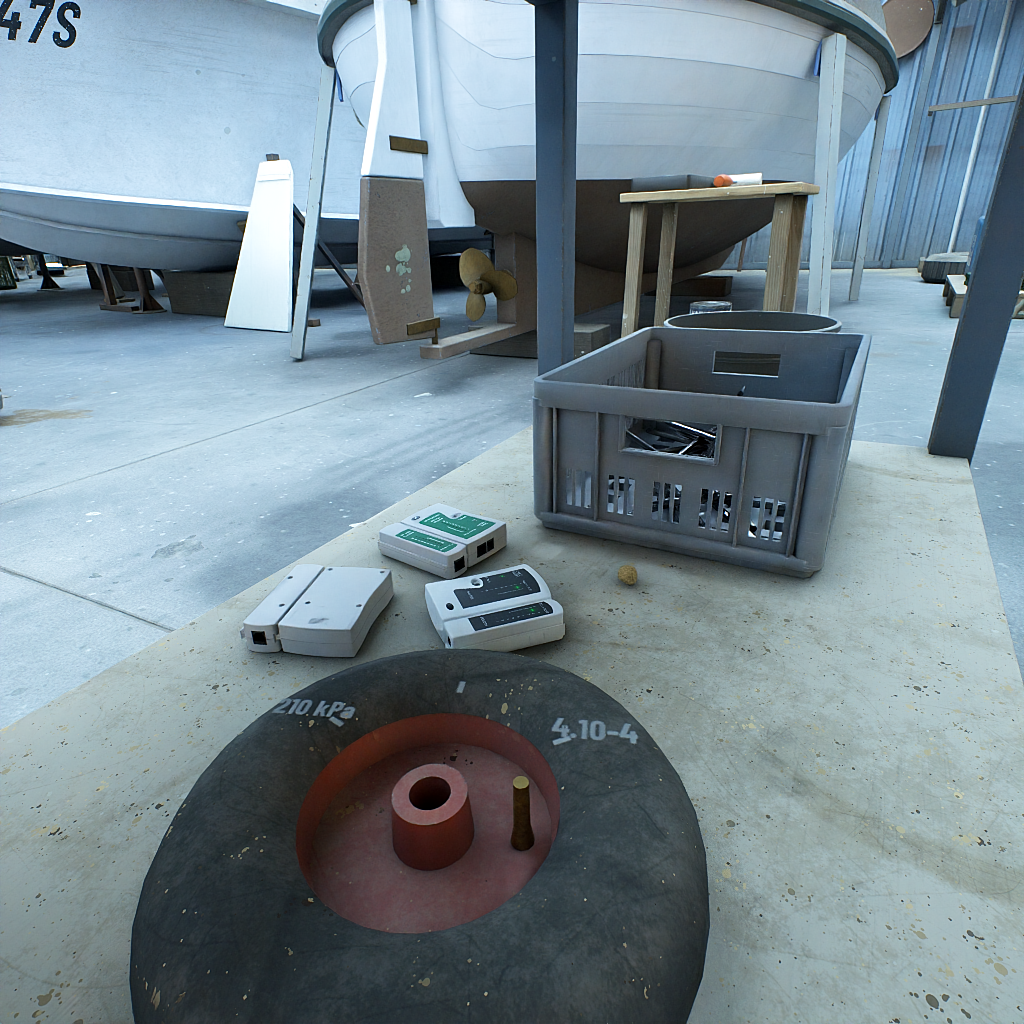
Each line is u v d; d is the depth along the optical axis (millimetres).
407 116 1924
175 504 1448
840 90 2338
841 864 357
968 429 906
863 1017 292
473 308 2513
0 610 1062
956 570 638
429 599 572
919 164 6053
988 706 466
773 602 594
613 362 873
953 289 3624
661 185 1651
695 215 2886
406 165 1953
